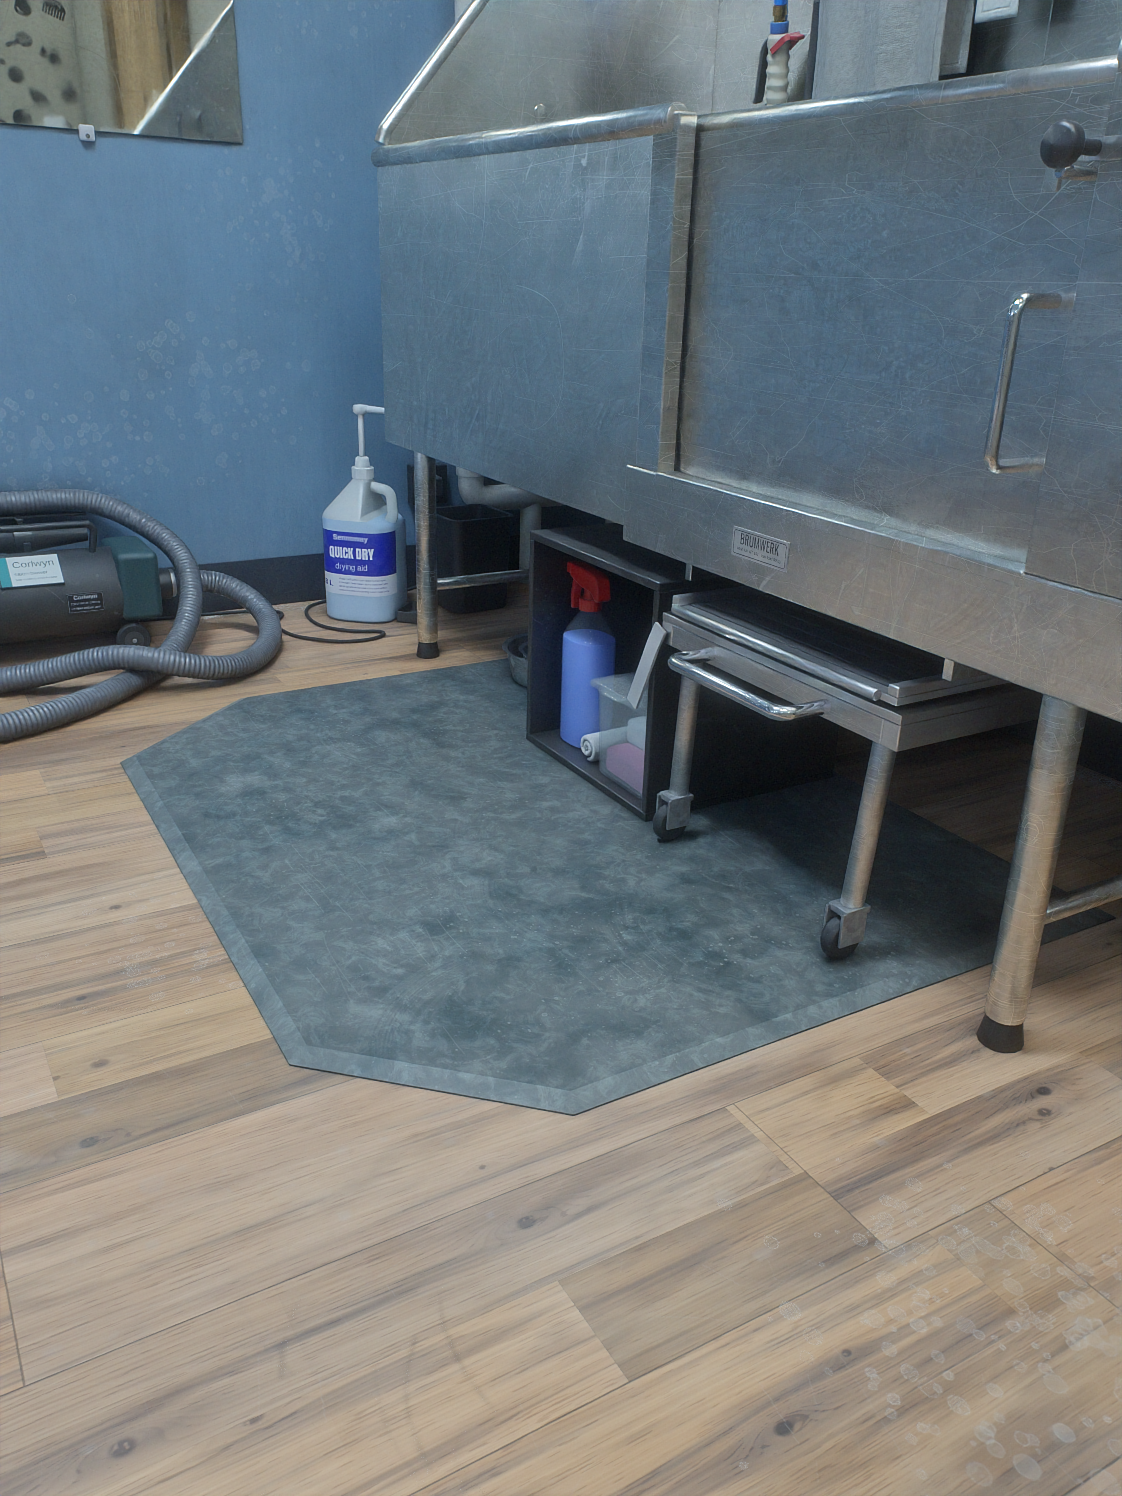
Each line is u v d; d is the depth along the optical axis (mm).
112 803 1612
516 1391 796
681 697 1475
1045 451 1005
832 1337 843
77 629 2152
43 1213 931
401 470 2590
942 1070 1125
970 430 1067
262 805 1595
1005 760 1843
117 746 1796
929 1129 1048
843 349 1184
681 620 1428
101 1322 839
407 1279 879
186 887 1406
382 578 2397
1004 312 1018
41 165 2076
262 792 1634
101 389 2238
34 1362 809
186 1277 876
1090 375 926
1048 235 971
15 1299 856
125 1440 758
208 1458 748
